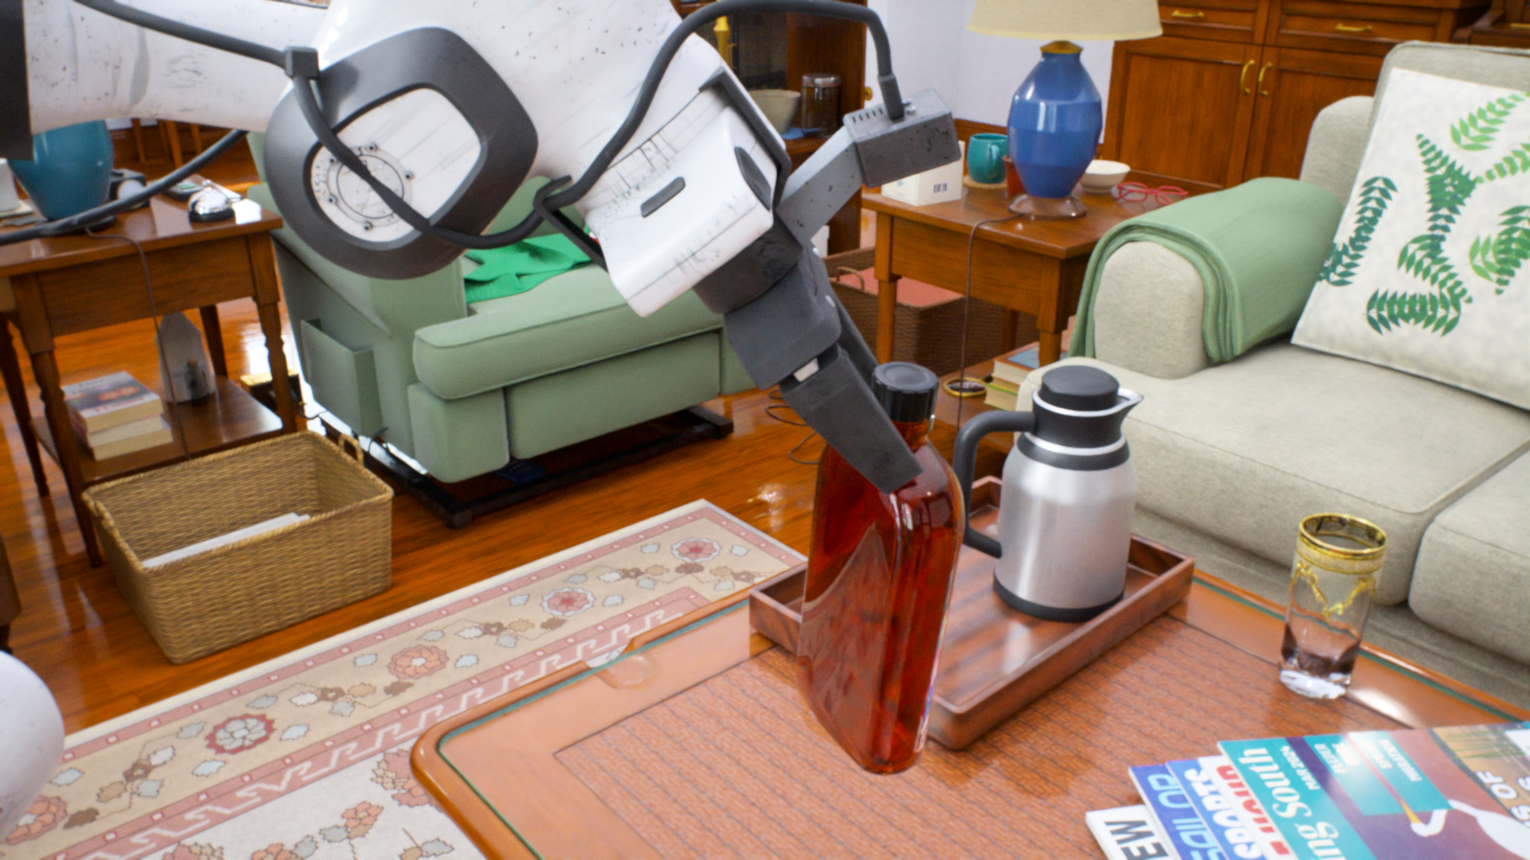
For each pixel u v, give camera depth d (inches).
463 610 85.25
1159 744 40.75
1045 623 46.35
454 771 38.99
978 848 36.34
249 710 74.90
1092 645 44.11
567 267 98.94
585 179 19.34
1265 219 79.72
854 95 138.83
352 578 85.39
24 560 92.00
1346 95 159.78
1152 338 77.40
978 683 42.86
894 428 21.67
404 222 19.04
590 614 84.79
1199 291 75.88
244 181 209.87
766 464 107.33
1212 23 170.91
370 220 19.07
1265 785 36.78
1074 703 42.79
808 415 20.87
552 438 94.74
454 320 90.36
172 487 89.06
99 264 84.78
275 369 95.21
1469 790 36.58
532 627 83.30
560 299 93.38
